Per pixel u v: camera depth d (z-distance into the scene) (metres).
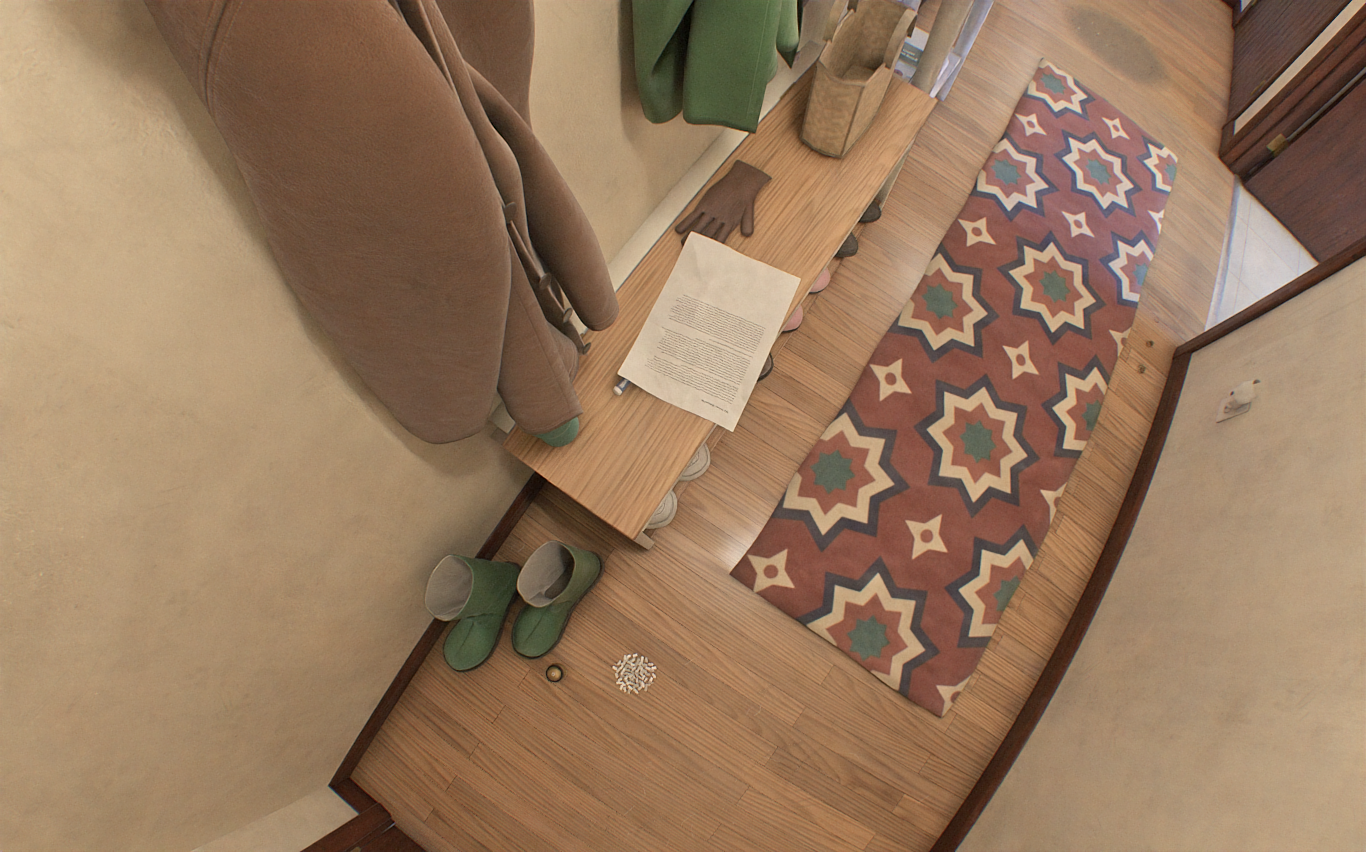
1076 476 1.436
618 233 1.015
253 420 0.506
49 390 0.278
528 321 0.566
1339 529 0.652
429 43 0.261
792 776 1.292
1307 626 0.635
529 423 0.736
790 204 1.078
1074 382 1.479
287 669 0.795
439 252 0.371
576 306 0.677
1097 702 1.071
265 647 0.711
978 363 1.490
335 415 0.626
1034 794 1.064
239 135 0.246
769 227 1.067
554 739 1.311
